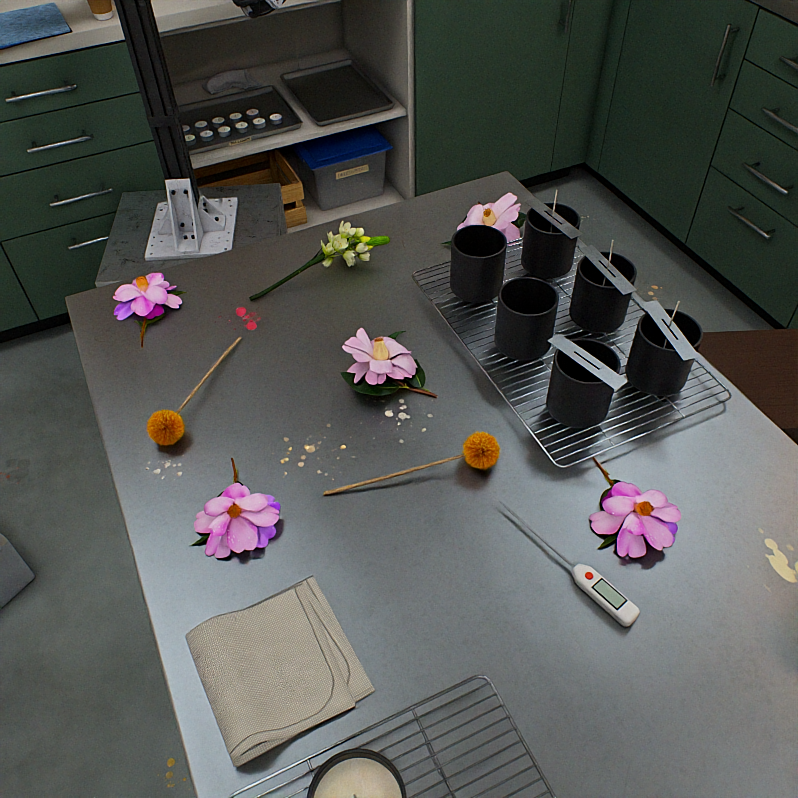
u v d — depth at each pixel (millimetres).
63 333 2460
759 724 733
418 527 890
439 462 928
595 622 806
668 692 755
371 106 2454
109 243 1991
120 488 937
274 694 753
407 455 961
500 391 1008
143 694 1668
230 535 859
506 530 884
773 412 1619
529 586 836
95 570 1877
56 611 1806
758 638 790
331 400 1027
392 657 785
